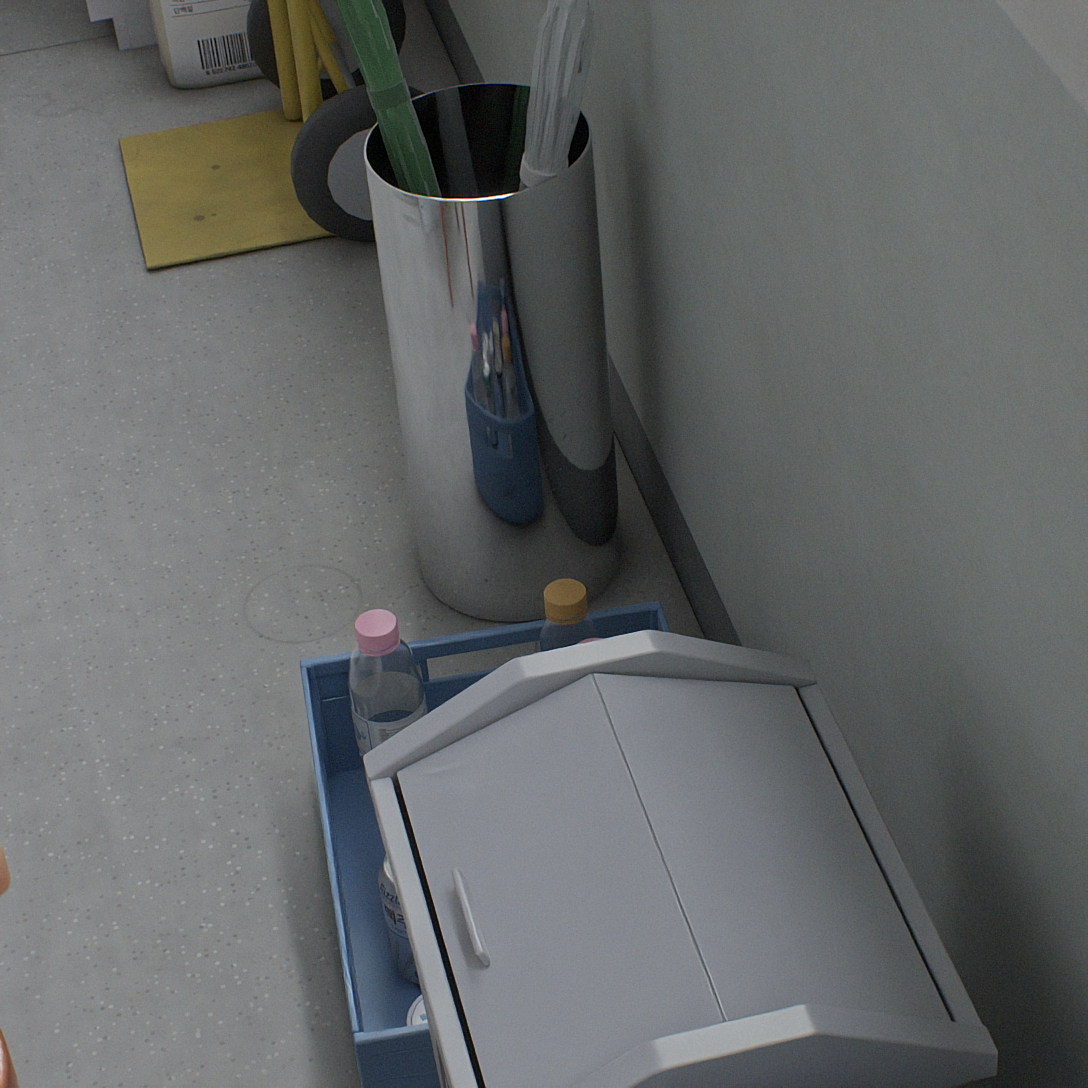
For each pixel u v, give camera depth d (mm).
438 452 2397
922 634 1721
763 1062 1389
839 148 1673
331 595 2562
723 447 2215
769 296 1942
